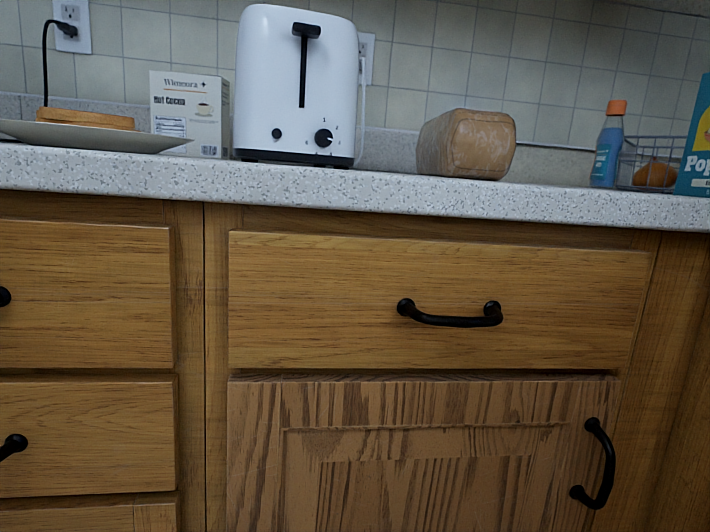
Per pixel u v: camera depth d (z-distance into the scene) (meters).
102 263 0.377
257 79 0.489
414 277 0.425
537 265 0.443
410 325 0.437
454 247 0.424
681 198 0.435
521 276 0.443
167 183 0.356
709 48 1.057
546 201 0.412
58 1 0.827
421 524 0.502
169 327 0.400
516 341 0.461
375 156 0.984
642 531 0.585
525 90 1.013
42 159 0.338
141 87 0.889
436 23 0.947
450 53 0.967
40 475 0.415
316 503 0.473
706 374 0.505
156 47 0.876
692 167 0.631
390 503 0.488
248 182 0.366
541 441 0.504
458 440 0.487
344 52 0.507
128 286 0.385
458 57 0.972
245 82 0.495
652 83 1.056
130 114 0.887
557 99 1.030
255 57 0.485
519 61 0.995
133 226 0.374
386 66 0.953
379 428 0.463
